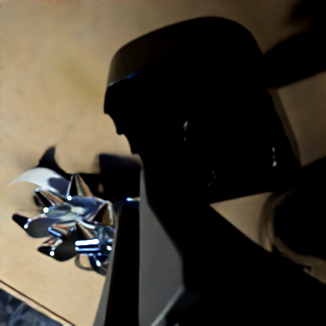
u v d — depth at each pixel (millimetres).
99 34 235
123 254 165
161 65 166
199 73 174
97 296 466
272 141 181
